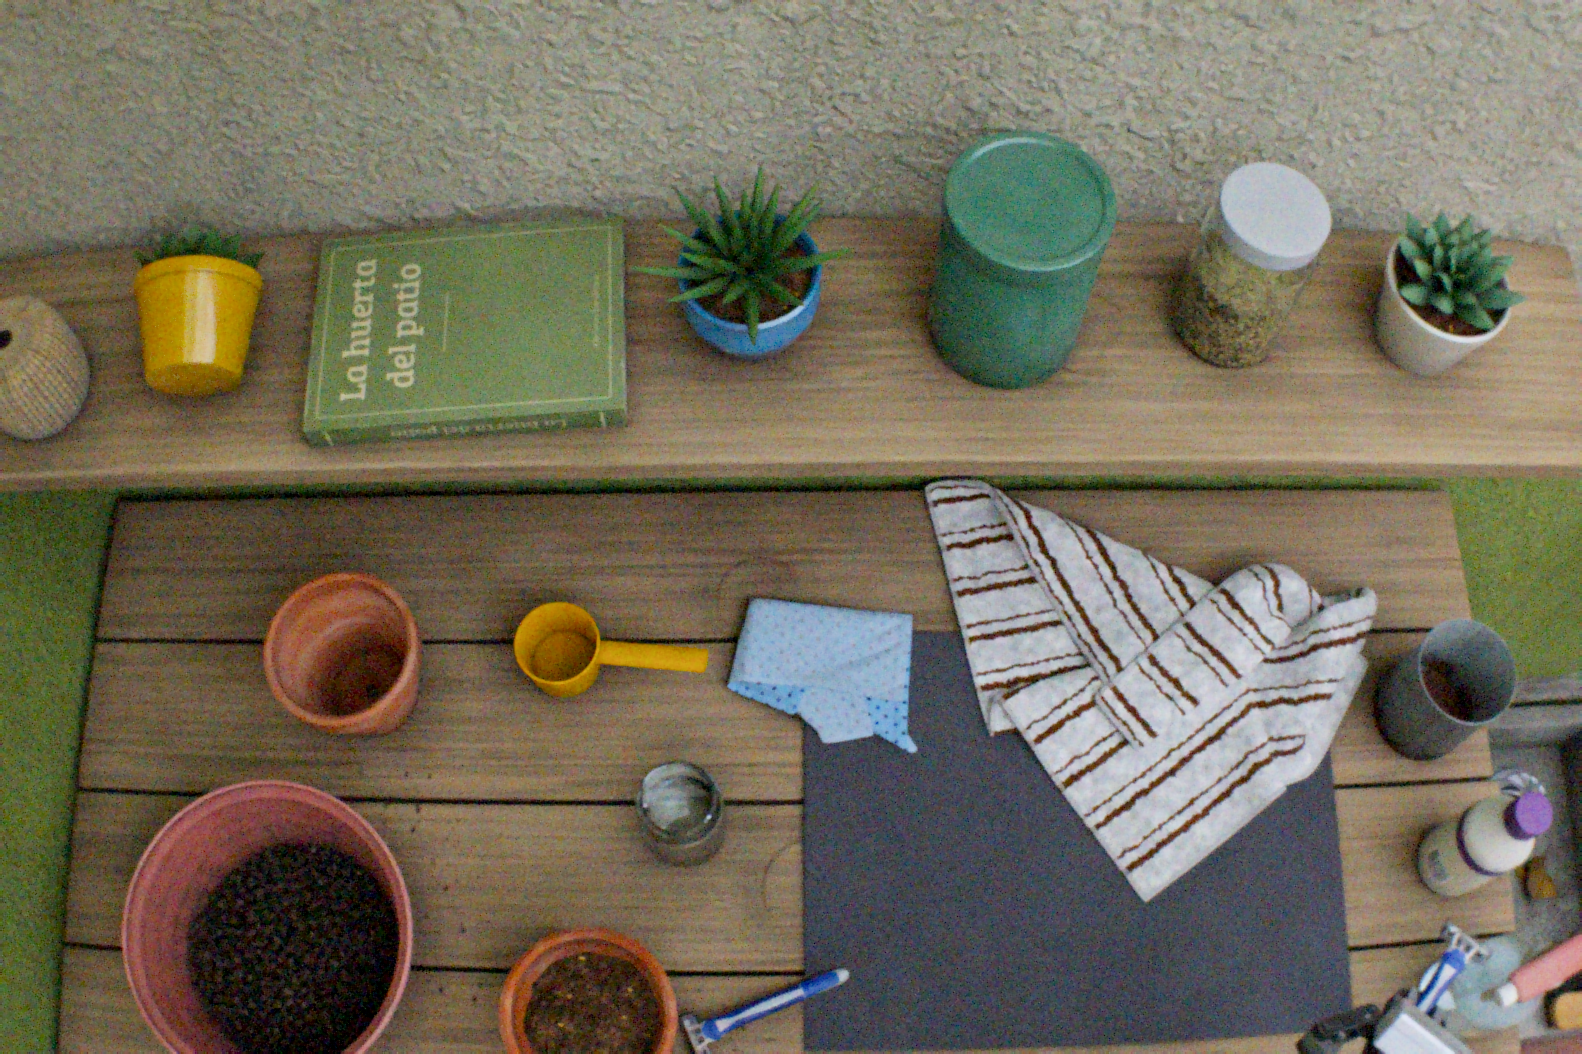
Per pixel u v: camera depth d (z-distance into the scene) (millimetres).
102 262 922
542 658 1227
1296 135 867
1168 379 888
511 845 1170
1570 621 1665
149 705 1210
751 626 1223
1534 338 906
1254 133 867
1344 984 1124
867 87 836
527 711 1213
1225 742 1187
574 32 787
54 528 1175
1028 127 868
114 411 877
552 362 867
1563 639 1724
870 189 926
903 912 1149
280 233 947
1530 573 1522
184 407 878
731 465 869
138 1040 1099
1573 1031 1767
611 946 1047
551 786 1189
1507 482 1314
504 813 1180
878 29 790
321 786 1186
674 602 1250
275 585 1253
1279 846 1168
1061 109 852
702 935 1145
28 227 915
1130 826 1171
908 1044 1109
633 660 1177
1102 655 1210
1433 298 829
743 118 860
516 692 1219
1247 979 1127
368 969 1104
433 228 928
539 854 1168
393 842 1169
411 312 880
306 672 1164
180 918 1092
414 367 865
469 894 1154
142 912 1045
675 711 1214
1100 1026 1114
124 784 1182
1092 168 791
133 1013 1107
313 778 1188
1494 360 898
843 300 907
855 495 1289
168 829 1063
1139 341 898
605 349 870
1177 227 932
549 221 905
